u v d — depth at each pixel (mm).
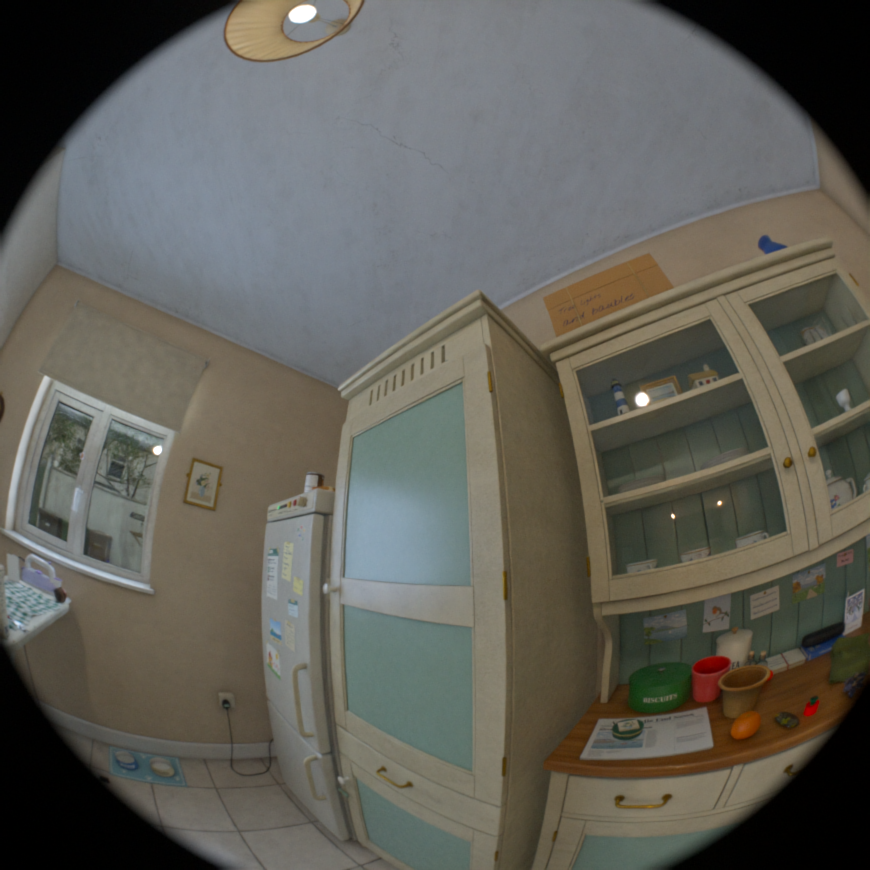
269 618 972
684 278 866
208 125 430
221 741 716
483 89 523
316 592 811
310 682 671
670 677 440
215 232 920
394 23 243
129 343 1005
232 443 1490
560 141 689
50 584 379
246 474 1512
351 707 607
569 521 765
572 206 958
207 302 1294
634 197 846
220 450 1421
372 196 941
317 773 518
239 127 504
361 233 1104
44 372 518
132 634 685
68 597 453
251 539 1419
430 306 1541
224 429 1469
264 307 1424
